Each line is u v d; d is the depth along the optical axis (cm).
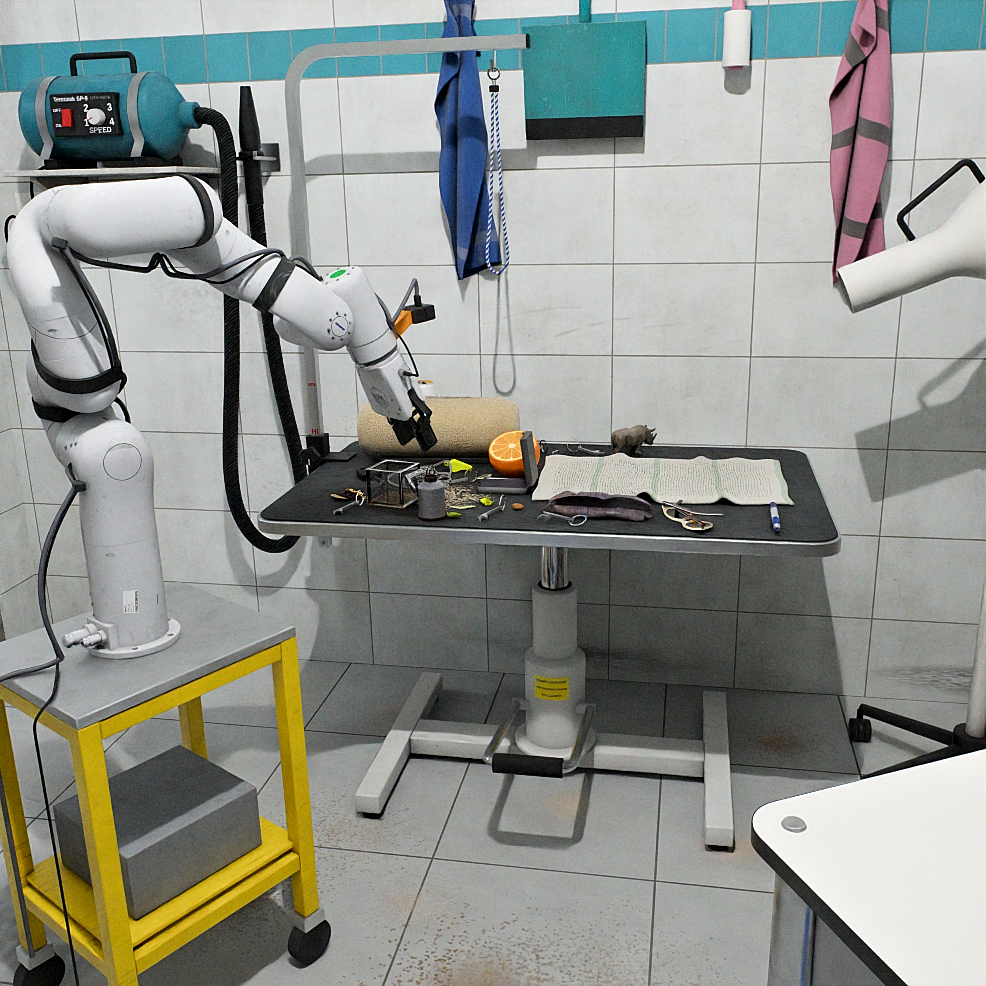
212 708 240.1
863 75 197.7
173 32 223.9
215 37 222.5
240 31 221.2
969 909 42.1
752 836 47.8
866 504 225.7
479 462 209.3
